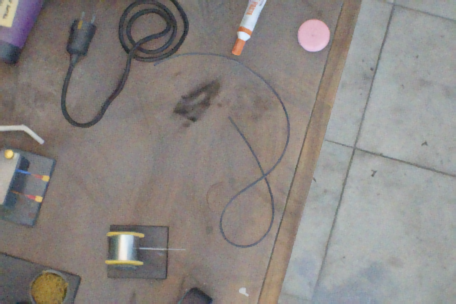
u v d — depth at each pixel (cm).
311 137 139.9
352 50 234.4
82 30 140.5
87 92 142.2
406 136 229.4
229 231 137.3
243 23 141.7
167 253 136.2
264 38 143.3
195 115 141.0
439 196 226.1
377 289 221.9
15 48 139.5
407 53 233.9
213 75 142.3
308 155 139.3
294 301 221.8
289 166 139.1
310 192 227.1
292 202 137.9
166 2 144.9
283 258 136.2
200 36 143.6
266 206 137.9
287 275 223.1
